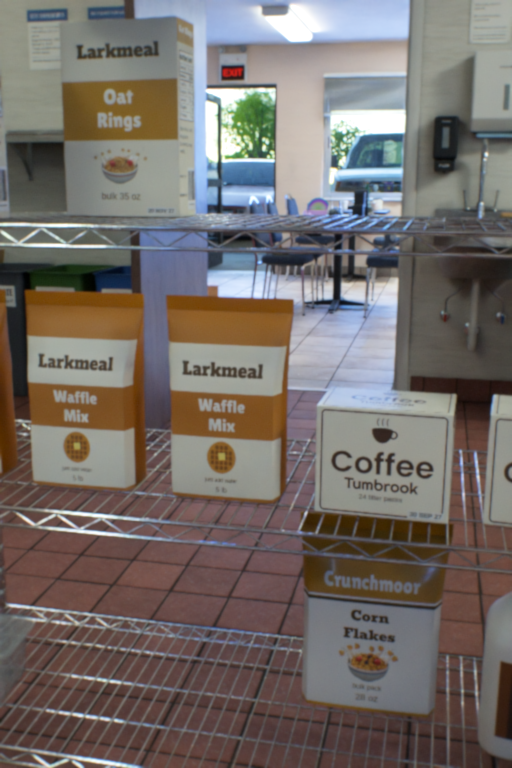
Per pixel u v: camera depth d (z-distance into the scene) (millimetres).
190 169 1390
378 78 9218
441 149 3870
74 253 4458
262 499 1283
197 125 4010
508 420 1165
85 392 1306
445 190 3997
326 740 1641
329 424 1217
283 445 1306
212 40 9154
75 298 1327
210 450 1282
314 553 1178
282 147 9638
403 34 8719
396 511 1220
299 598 2205
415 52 3878
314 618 1447
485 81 3734
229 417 1266
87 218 1352
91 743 1628
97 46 1339
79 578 2313
